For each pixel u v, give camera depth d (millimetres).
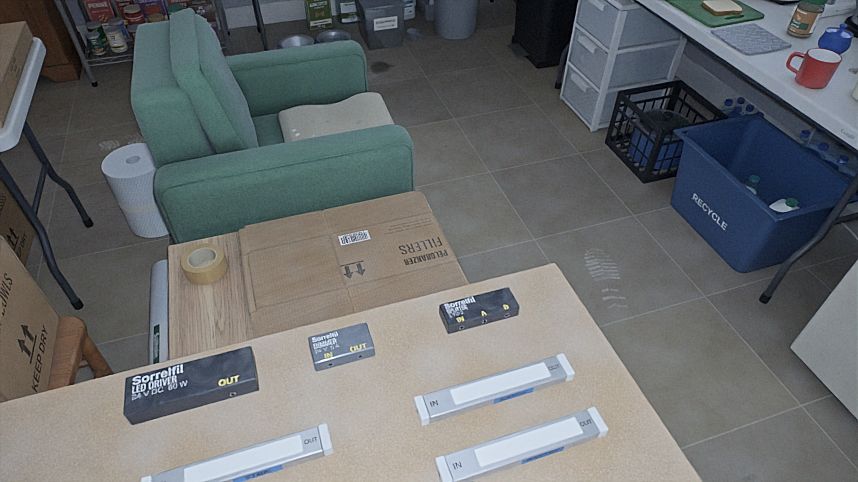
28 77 1672
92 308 1993
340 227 1637
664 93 2783
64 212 2348
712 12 1996
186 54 1558
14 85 1597
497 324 892
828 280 2115
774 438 1671
